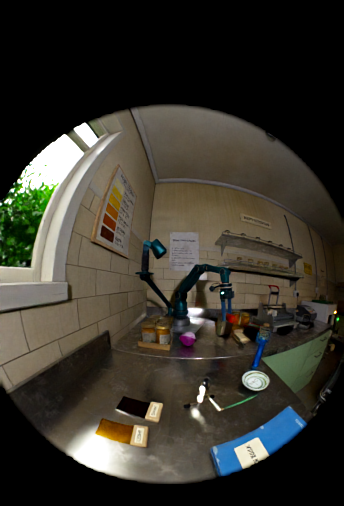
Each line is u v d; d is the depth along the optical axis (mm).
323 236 665
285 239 921
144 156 543
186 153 564
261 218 946
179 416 171
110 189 335
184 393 251
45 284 168
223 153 462
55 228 190
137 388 261
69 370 210
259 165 419
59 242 201
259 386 207
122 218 503
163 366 383
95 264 384
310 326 495
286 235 912
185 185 1010
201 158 606
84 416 114
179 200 1035
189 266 1070
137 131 235
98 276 410
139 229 811
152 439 103
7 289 64
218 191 977
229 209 988
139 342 522
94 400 177
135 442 85
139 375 322
